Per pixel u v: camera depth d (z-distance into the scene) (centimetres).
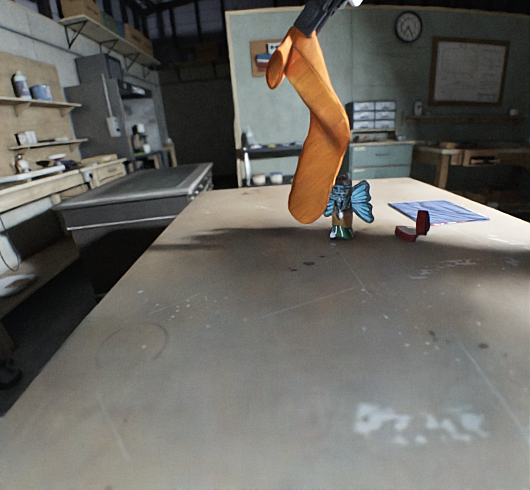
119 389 24.6
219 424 21.0
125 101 347.4
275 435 19.9
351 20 237.6
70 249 216.0
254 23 238.3
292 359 27.0
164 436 20.2
